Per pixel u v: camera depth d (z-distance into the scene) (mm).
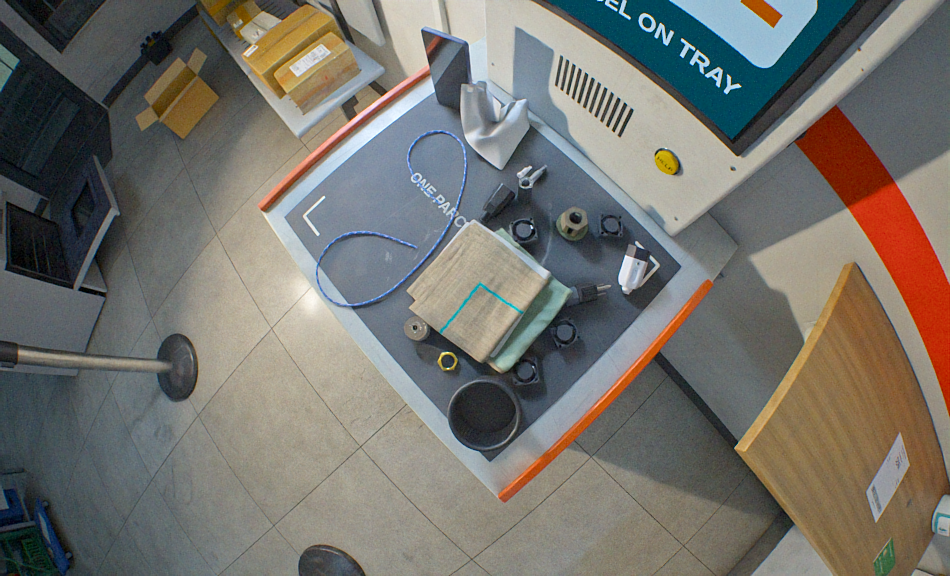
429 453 1218
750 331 650
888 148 206
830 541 265
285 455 1207
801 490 281
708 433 1220
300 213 526
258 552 1121
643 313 499
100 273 1322
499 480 459
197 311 1309
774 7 158
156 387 1243
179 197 1416
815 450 289
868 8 98
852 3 105
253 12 1021
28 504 971
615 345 491
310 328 1297
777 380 666
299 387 1256
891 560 243
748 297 588
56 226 1120
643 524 1161
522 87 516
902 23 85
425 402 478
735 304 638
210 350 1278
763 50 194
